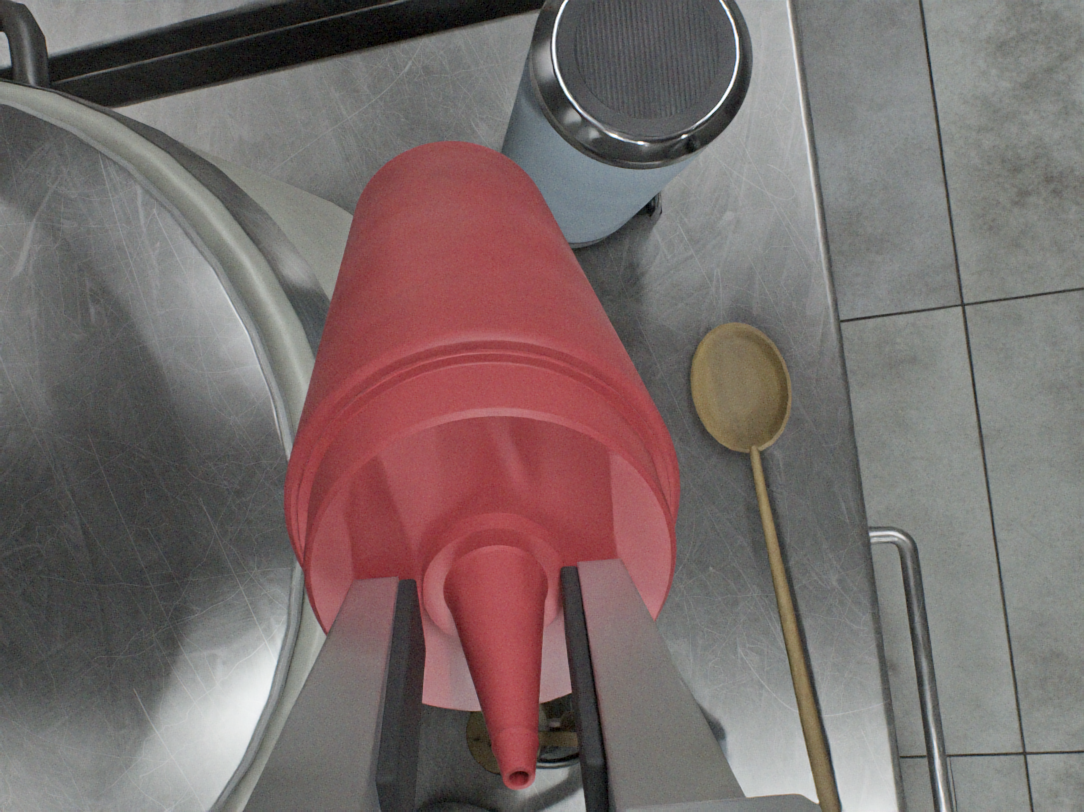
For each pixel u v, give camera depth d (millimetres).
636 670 104
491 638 110
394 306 150
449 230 182
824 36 1399
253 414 392
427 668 133
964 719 1375
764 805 82
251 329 398
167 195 417
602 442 123
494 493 124
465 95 641
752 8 595
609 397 135
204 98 688
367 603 119
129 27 667
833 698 593
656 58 373
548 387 128
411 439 120
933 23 1363
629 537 128
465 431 120
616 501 126
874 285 1391
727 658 608
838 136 1398
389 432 121
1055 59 1326
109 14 670
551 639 133
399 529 124
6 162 413
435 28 712
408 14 682
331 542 124
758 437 589
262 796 91
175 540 391
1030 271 1340
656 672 103
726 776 89
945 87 1361
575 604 117
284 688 409
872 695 587
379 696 103
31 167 411
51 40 682
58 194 407
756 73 595
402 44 651
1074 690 1339
